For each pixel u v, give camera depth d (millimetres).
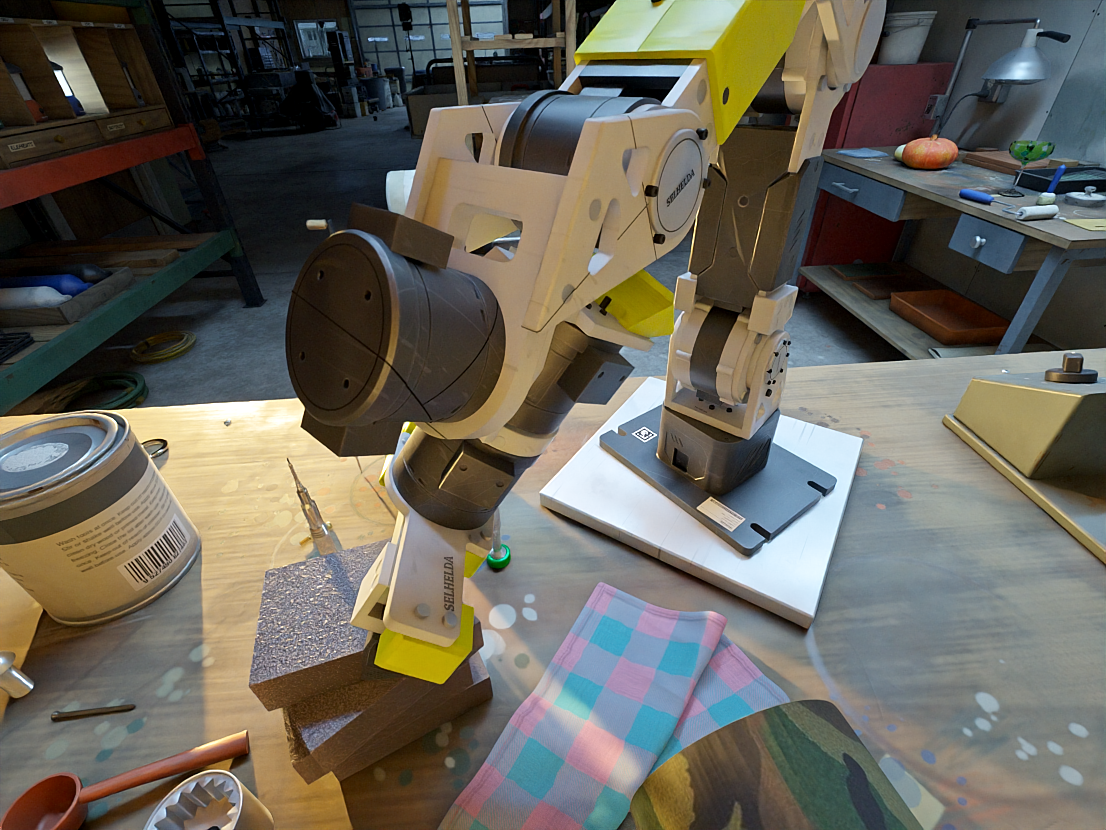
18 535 330
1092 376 447
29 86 1907
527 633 370
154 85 2433
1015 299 2151
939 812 278
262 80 10542
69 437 379
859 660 347
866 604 381
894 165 2098
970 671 339
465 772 300
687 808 206
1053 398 436
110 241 2771
